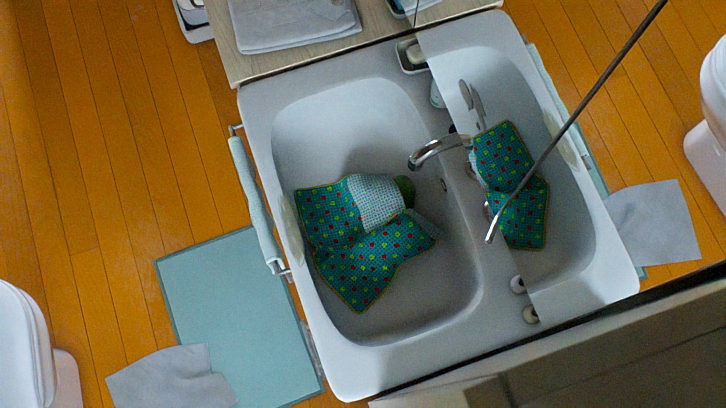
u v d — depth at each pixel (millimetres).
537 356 280
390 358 1249
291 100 1418
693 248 522
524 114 762
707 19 424
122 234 2147
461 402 282
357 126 1554
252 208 1390
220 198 2189
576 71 611
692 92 462
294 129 1495
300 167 1529
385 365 1245
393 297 1442
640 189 570
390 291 1447
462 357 1251
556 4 607
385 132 1557
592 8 551
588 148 638
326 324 1269
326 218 1495
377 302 1438
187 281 2093
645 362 273
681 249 539
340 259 1451
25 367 1592
